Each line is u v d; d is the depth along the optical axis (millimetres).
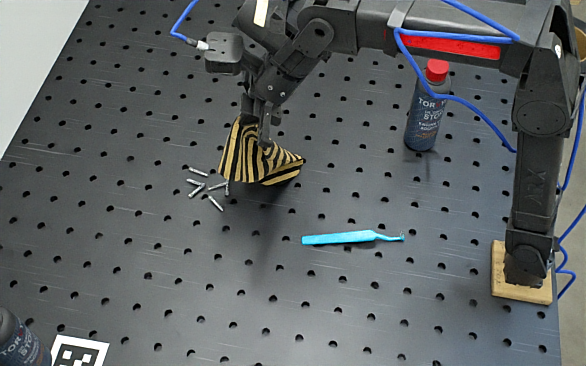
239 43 752
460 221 986
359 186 1024
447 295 915
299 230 977
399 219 988
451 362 858
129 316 897
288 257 950
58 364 857
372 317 908
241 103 794
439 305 906
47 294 916
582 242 1764
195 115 1111
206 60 737
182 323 891
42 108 1121
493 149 1067
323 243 958
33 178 1034
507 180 1030
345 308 903
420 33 597
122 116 1110
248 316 897
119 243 964
